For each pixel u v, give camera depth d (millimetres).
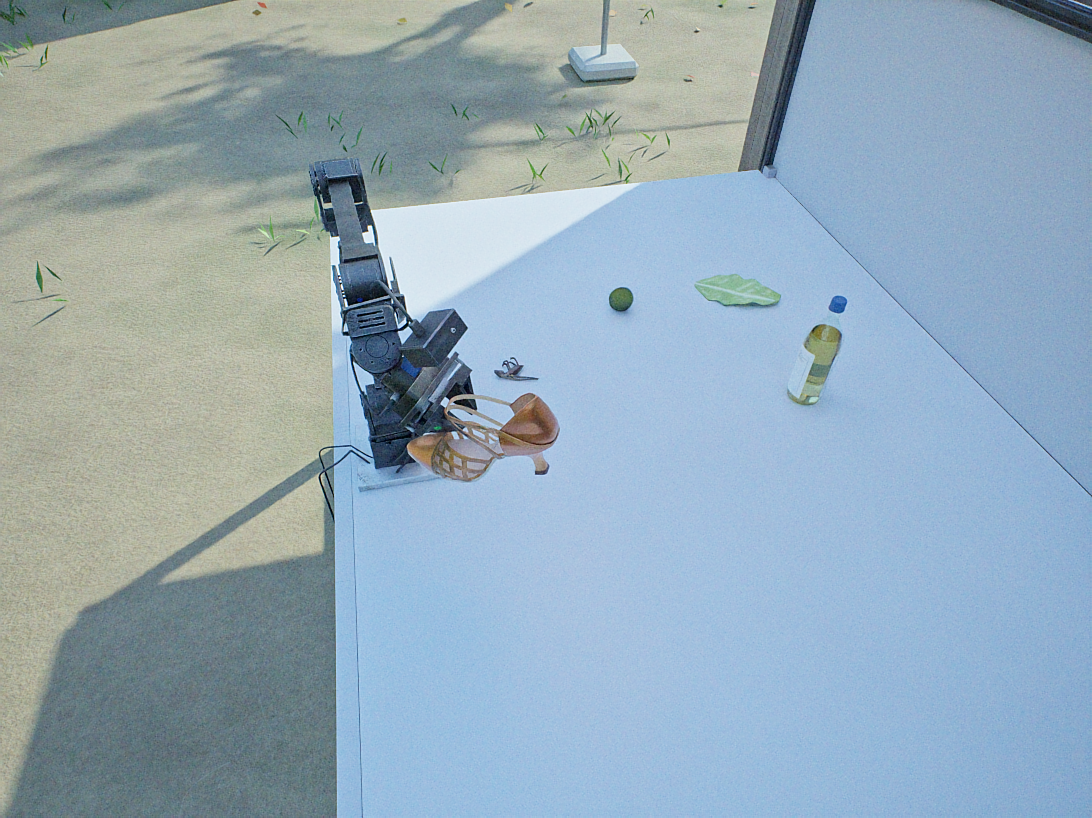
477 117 4088
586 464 1242
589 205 1904
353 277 842
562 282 1643
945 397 1375
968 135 1338
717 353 1464
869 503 1187
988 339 1364
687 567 1093
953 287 1430
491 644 999
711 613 1038
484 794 862
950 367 1439
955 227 1401
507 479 1216
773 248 1757
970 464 1252
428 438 941
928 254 1483
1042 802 867
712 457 1257
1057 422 1246
